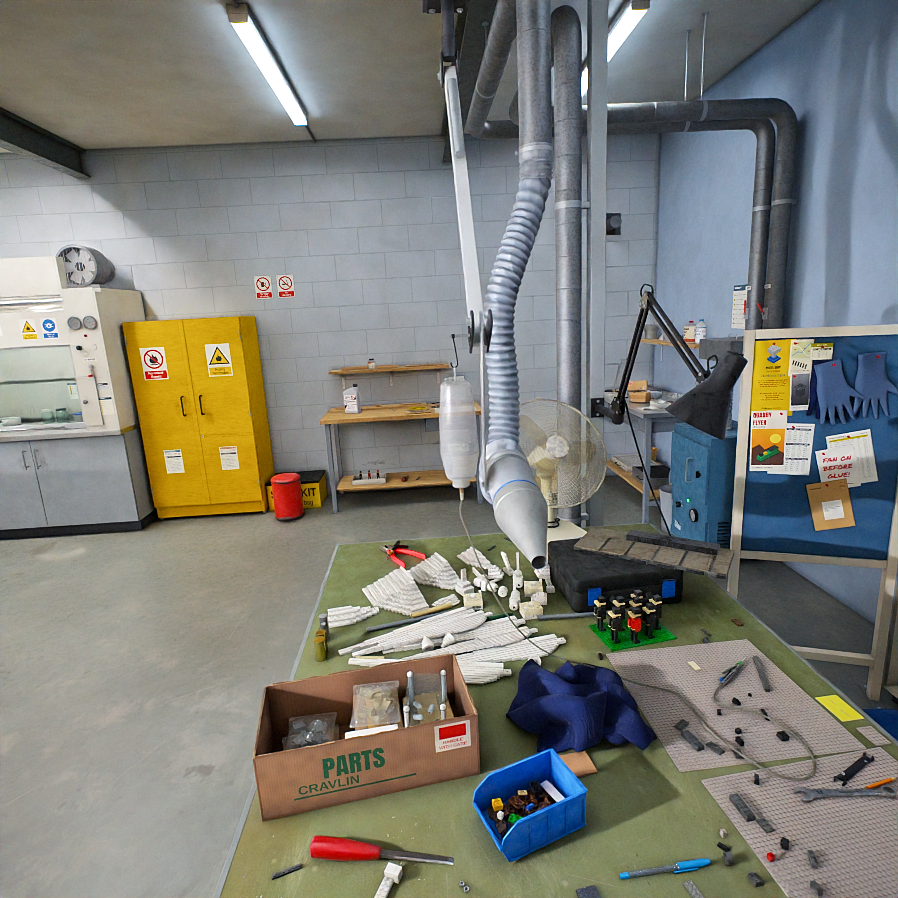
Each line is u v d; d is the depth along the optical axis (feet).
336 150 15.903
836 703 4.021
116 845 6.139
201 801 6.649
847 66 9.291
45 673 9.330
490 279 5.572
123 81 11.443
